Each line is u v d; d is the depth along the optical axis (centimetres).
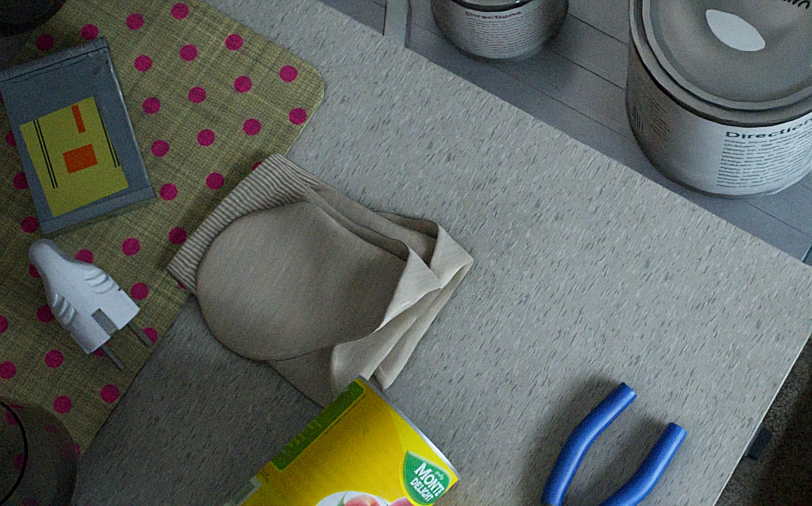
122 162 112.1
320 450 102.3
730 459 109.5
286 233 111.7
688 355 111.0
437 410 110.1
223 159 113.6
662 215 113.1
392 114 114.6
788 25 140.5
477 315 111.6
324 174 113.6
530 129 114.4
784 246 155.6
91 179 111.9
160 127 114.1
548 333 111.3
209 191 113.1
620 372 110.8
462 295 111.8
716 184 153.3
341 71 115.2
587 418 109.0
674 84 139.4
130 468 109.2
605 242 112.7
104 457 109.3
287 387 110.4
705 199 156.5
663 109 143.4
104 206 111.4
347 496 101.5
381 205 113.2
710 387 110.6
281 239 111.7
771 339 111.3
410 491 102.8
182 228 112.5
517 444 109.7
